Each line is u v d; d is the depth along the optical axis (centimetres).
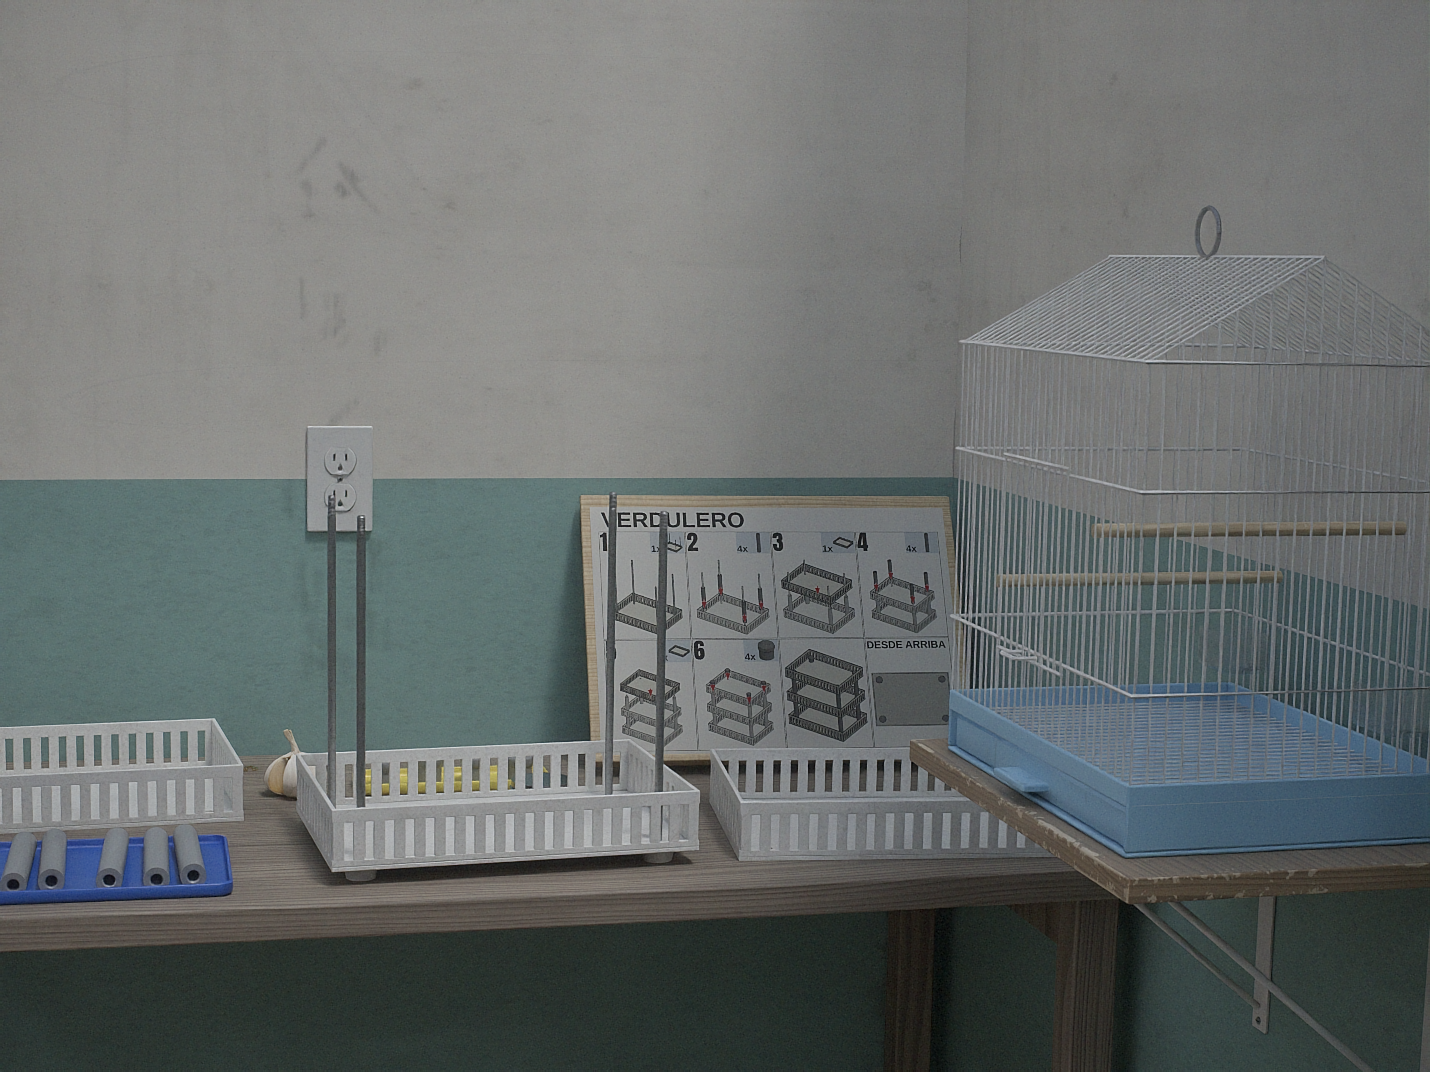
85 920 185.2
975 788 173.7
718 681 245.4
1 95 232.2
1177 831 151.8
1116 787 152.3
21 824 210.6
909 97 255.5
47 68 233.0
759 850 206.9
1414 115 165.6
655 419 253.0
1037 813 163.6
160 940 186.9
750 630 248.1
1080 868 154.1
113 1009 246.5
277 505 244.2
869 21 253.3
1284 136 184.9
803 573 251.6
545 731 254.4
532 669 253.1
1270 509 188.0
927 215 257.7
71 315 236.6
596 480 252.3
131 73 235.1
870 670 248.7
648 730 242.2
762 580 250.5
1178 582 178.2
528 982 257.5
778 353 255.5
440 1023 255.6
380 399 245.4
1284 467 180.5
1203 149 199.2
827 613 250.3
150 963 246.9
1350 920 175.7
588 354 250.3
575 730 255.2
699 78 249.5
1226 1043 196.3
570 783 224.0
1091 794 157.4
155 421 240.0
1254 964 191.3
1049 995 235.4
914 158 256.5
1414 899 166.7
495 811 198.4
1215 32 196.6
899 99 255.2
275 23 237.9
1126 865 149.6
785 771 229.5
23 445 237.0
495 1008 256.9
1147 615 211.6
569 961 258.3
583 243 248.7
